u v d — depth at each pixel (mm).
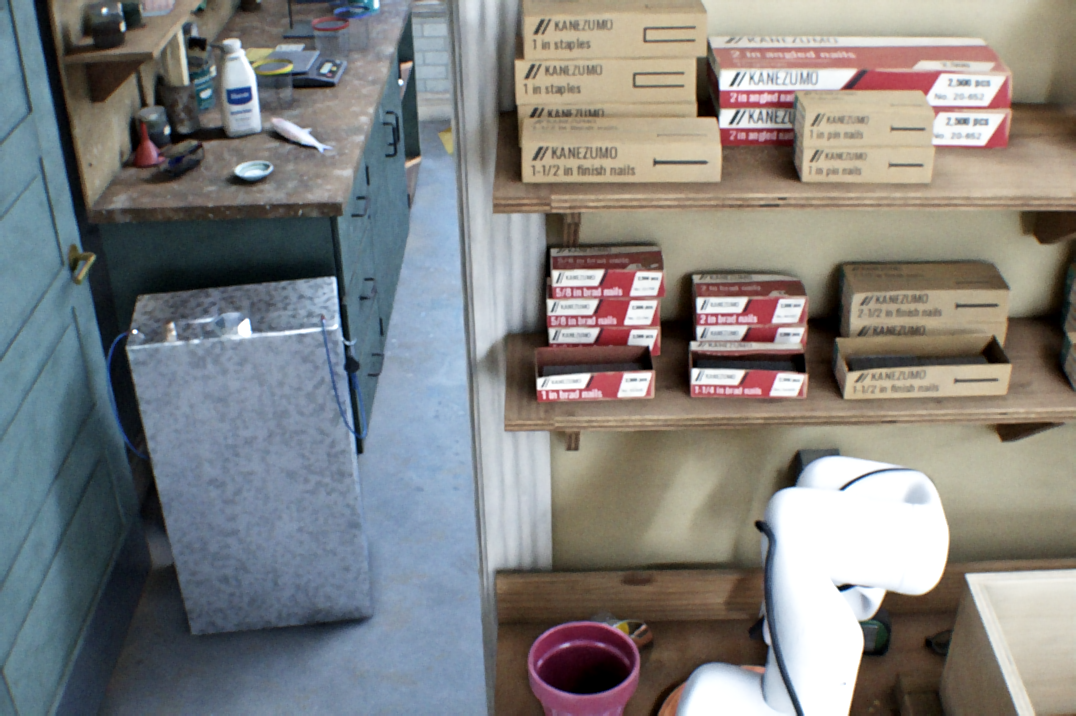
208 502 2923
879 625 1767
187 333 2731
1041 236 1546
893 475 1292
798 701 1146
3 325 2430
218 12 4356
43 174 2641
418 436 3840
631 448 1778
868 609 1488
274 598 3096
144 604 3219
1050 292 1643
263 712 2900
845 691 1160
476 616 3170
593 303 1562
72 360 2799
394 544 3414
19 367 2501
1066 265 1622
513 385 1548
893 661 1790
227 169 3319
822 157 1290
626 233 1608
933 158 1358
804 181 1305
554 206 1295
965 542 1863
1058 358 1570
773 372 1493
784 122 1375
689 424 1491
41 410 2616
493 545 1847
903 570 1169
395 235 4336
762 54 1385
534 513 1821
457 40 1480
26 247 2545
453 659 3043
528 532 1834
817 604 1142
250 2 4550
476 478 1840
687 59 1344
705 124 1329
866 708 1716
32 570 2537
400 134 4499
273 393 2801
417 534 3448
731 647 1829
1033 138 1407
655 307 1564
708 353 1523
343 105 3698
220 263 3234
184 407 2785
